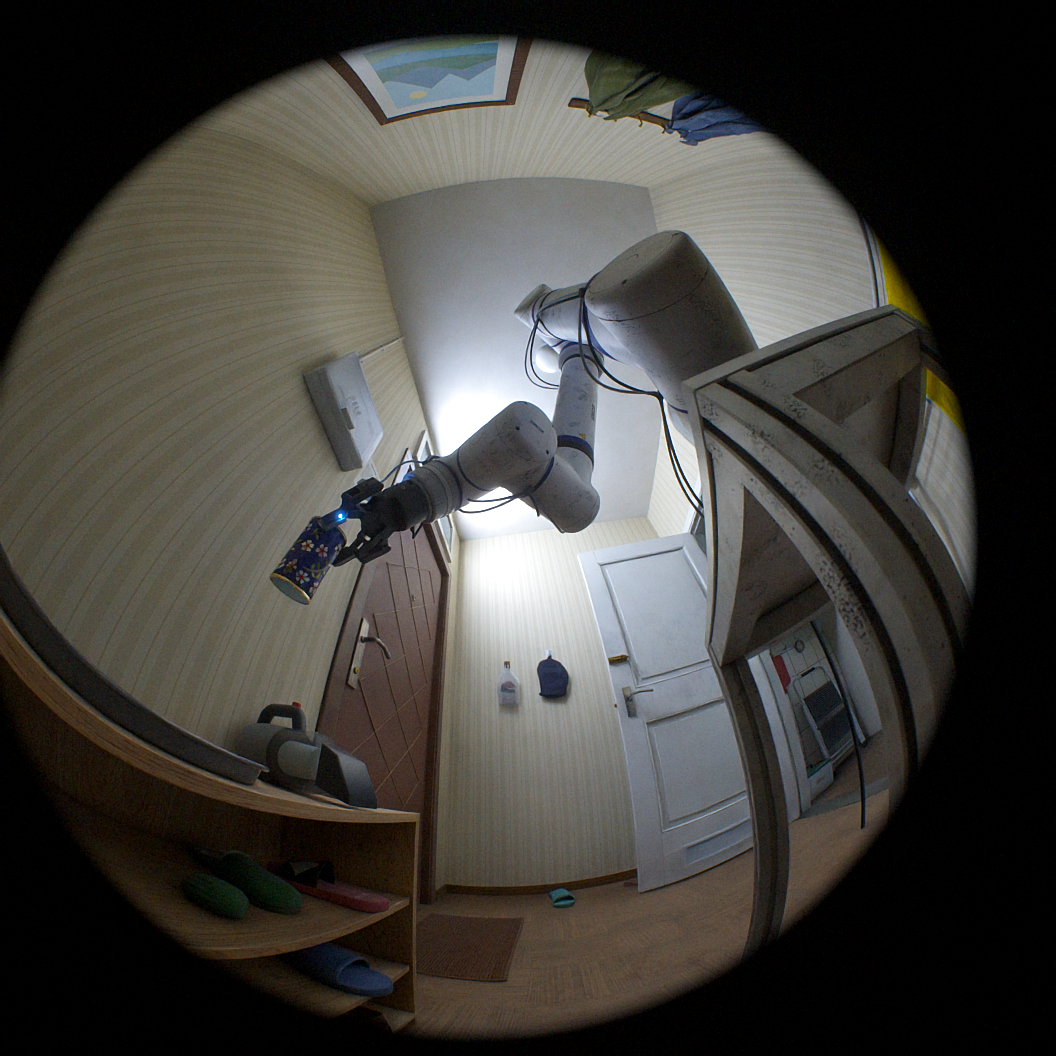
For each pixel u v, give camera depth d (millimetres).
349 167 563
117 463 224
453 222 1203
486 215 1169
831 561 59
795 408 77
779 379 92
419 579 1673
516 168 829
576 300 388
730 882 286
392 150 516
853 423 105
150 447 286
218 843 194
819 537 67
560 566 2458
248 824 276
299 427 713
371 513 440
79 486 157
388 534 499
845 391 68
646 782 943
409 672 1307
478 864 1006
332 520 403
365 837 345
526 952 280
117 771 108
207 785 103
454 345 1773
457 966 213
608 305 228
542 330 664
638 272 183
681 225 849
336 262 843
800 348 89
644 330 230
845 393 69
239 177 214
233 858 141
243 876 118
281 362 620
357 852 321
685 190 606
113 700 76
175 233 166
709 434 133
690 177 492
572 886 804
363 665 939
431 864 866
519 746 1512
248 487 526
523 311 688
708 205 558
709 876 419
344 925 121
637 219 1055
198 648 351
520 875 923
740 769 786
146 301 192
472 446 472
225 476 462
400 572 1412
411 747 1142
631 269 198
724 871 391
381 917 174
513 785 1342
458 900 768
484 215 1169
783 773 632
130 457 248
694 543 1821
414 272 1431
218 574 428
